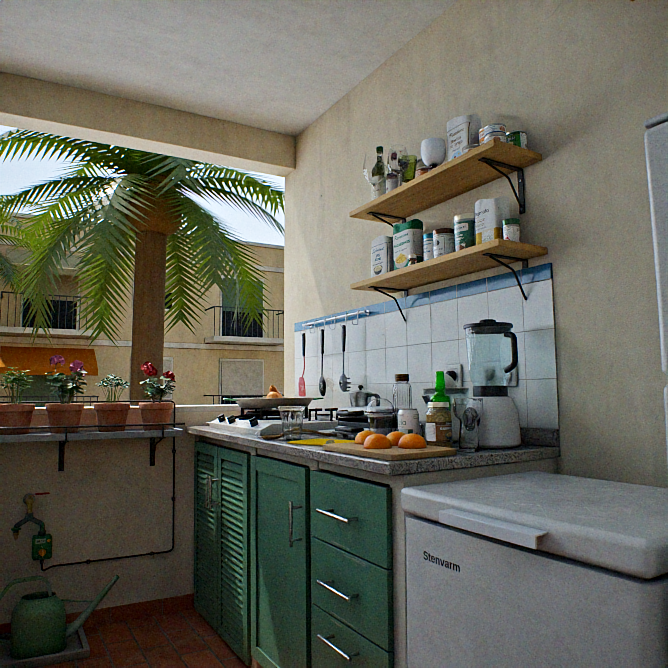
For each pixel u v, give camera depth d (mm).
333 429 2358
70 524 2515
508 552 1014
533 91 1788
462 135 1888
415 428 1714
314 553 1689
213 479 2430
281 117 3065
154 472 2726
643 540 801
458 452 1545
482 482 1342
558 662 906
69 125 2679
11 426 2287
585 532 878
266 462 2020
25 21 2187
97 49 2400
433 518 1193
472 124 1883
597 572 858
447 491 1231
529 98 1802
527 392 1754
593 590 861
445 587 1152
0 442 2234
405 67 2396
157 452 2743
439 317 2130
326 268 2914
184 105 2914
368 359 2529
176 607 2705
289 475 1857
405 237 2149
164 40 2353
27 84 2592
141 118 2855
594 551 860
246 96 2835
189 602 2739
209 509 2572
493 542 1048
